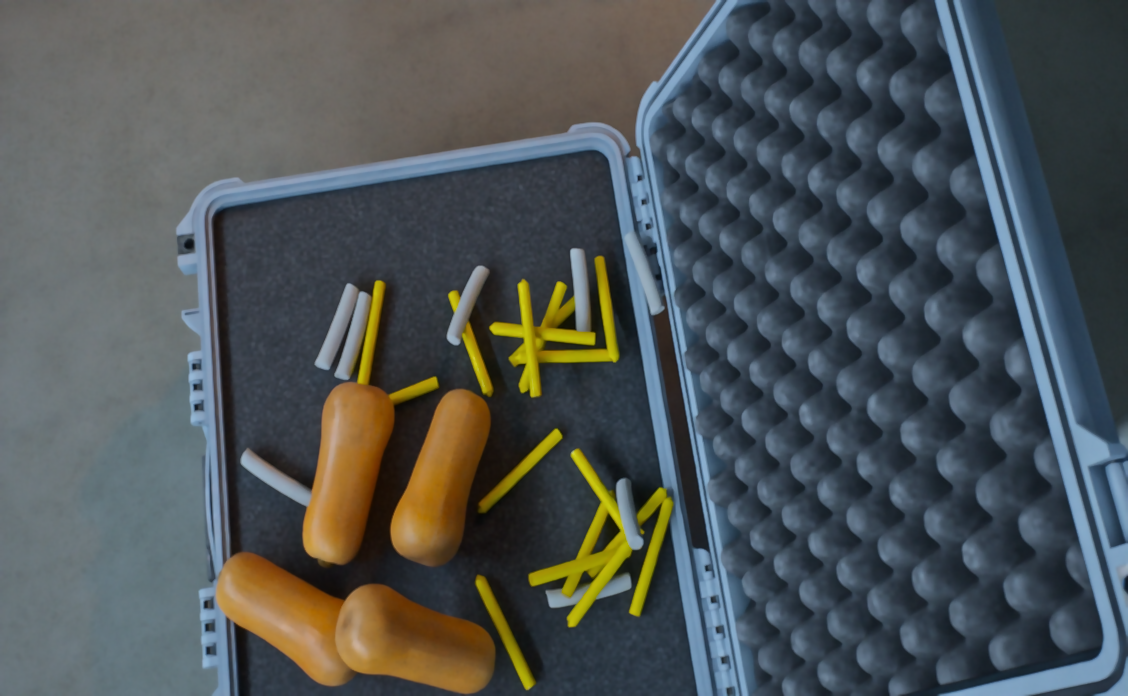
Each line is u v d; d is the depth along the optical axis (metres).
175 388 1.167
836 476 0.802
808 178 0.813
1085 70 1.291
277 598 0.908
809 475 0.829
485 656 0.907
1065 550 0.632
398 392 1.001
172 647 1.094
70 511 1.130
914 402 0.747
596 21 1.299
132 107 1.258
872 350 0.776
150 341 1.181
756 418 0.888
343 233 1.053
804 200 0.848
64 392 1.164
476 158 1.069
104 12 1.292
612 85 1.276
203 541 1.123
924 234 0.712
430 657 0.877
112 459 1.145
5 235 1.213
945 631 0.720
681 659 0.948
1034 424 0.644
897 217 0.742
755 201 0.877
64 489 1.136
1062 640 0.610
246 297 1.033
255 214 1.057
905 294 0.724
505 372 1.017
